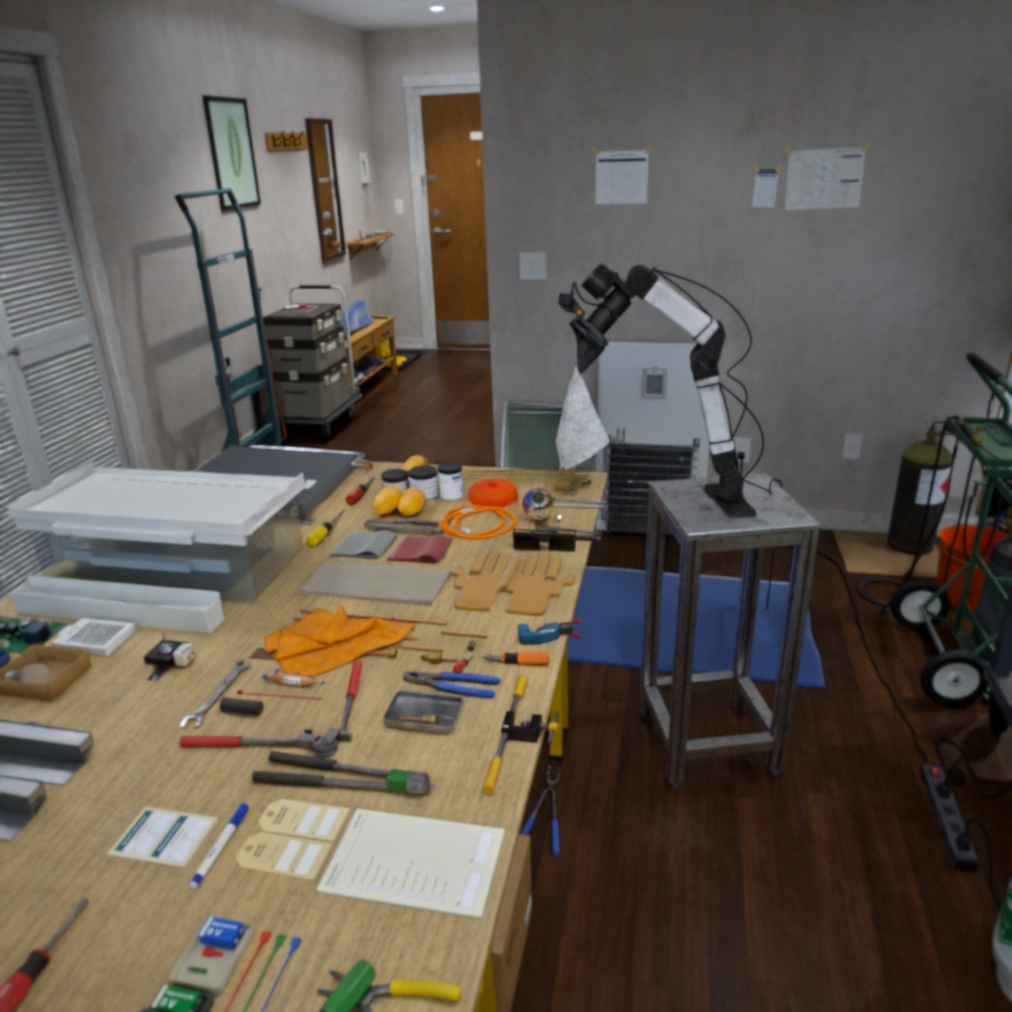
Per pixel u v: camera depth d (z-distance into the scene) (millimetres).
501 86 3229
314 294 5680
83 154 3429
